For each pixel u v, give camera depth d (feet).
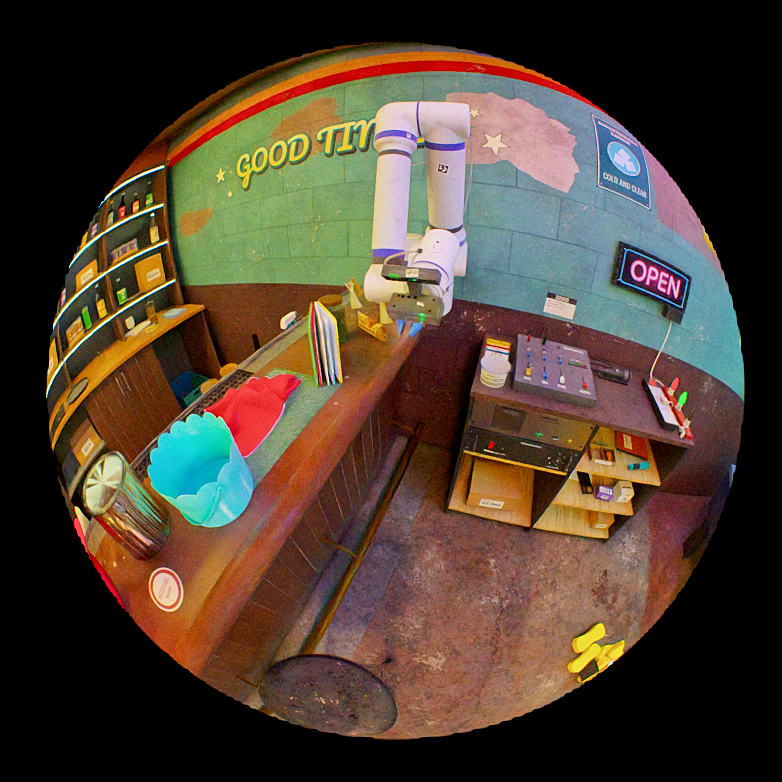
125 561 0.957
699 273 2.202
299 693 1.126
